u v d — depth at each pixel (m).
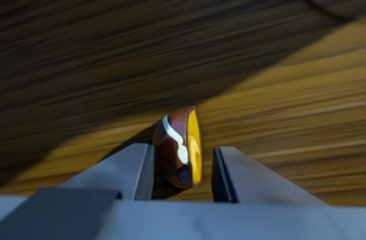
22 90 0.148
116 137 0.137
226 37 0.117
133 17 0.127
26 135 0.152
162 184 0.134
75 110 0.141
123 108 0.134
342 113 0.109
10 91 0.151
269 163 0.119
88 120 0.140
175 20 0.122
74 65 0.138
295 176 0.117
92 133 0.140
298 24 0.109
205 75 0.121
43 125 0.148
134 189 0.071
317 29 0.108
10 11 0.144
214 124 0.123
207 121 0.124
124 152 0.092
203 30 0.119
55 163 0.149
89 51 0.135
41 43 0.141
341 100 0.109
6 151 0.157
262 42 0.113
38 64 0.144
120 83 0.133
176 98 0.126
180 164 0.107
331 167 0.113
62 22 0.137
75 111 0.141
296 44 0.110
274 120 0.116
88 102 0.139
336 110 0.110
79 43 0.136
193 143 0.113
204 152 0.126
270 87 0.115
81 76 0.138
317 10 0.107
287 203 0.068
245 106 0.119
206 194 0.129
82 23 0.134
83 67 0.137
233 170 0.083
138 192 0.071
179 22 0.121
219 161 0.090
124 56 0.130
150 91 0.129
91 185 0.072
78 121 0.142
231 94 0.120
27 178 0.156
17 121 0.152
